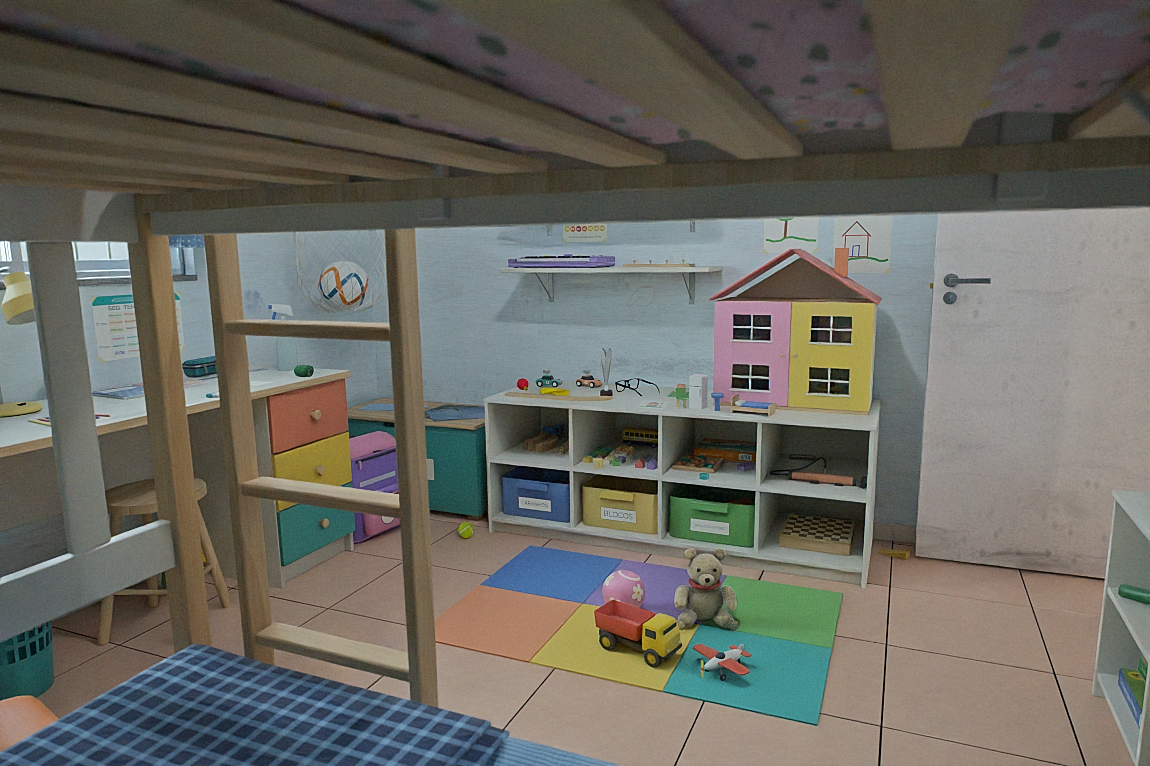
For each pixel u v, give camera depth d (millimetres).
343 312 3714
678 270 3016
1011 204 730
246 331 1189
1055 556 2739
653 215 869
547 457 3188
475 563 2924
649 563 2887
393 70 401
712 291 3214
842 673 2134
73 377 1103
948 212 753
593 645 2292
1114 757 1770
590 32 329
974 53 374
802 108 619
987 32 337
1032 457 2712
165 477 1249
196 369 2797
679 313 3286
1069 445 2664
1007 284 2648
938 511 2856
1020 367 2677
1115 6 372
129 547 1194
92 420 1133
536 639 2332
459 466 3350
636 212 876
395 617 2498
